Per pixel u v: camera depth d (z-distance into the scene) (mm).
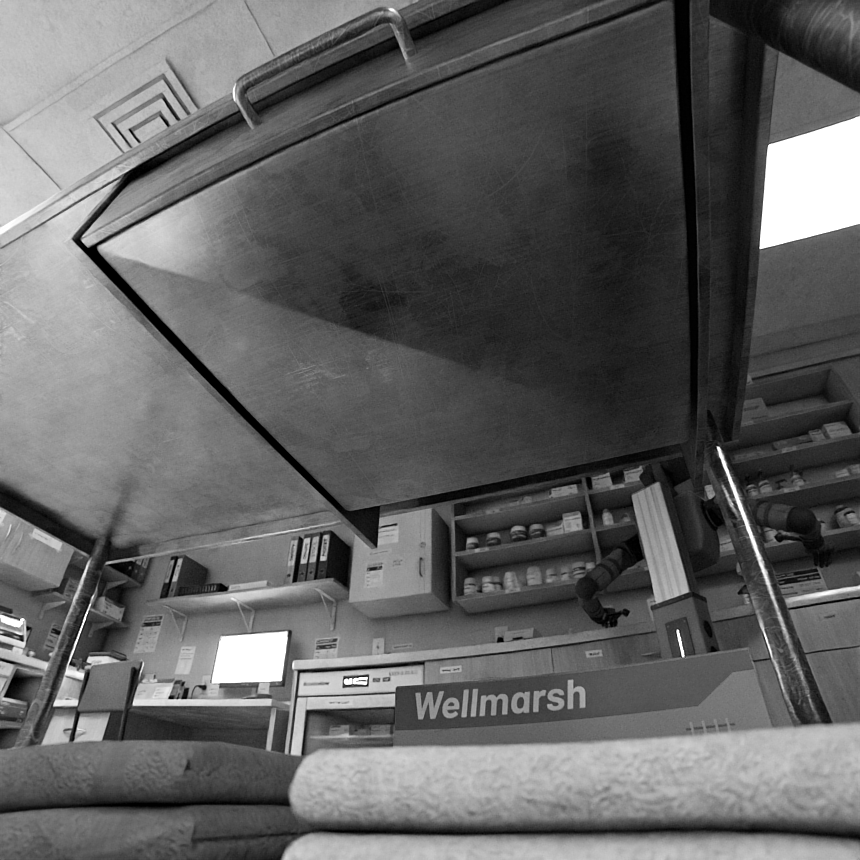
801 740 127
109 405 819
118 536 1204
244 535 1124
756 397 2638
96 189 495
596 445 652
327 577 2838
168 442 899
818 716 526
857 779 117
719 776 127
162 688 2820
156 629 3368
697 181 375
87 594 1129
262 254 438
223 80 1818
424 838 140
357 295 475
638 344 518
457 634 2619
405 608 2699
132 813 186
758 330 2773
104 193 531
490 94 335
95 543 1208
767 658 1541
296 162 374
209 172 373
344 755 164
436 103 340
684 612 1371
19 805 203
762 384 2558
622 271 449
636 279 456
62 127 1920
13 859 182
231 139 405
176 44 1712
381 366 547
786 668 567
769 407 2687
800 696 544
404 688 506
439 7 379
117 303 655
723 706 402
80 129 1930
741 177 512
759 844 118
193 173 380
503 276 458
